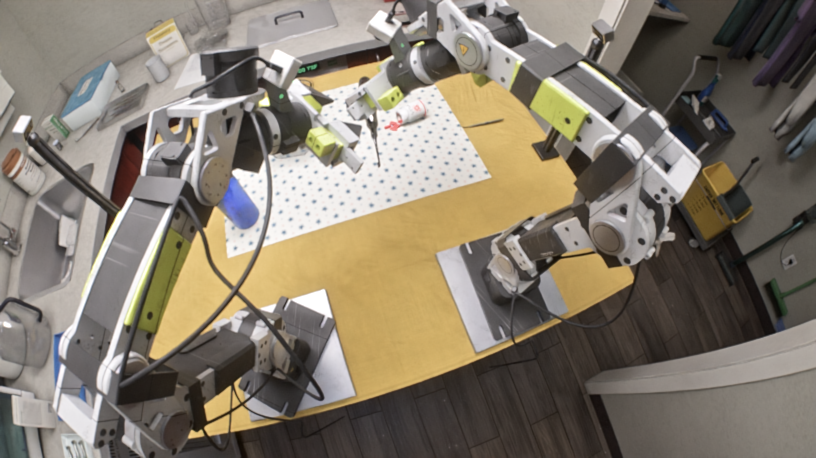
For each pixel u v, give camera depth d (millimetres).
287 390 529
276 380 479
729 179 1469
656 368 917
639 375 960
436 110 877
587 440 1201
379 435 1245
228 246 685
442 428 1261
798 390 322
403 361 584
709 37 1297
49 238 772
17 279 585
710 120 1359
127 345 159
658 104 1952
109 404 149
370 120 498
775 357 401
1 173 595
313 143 366
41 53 761
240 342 362
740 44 878
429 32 330
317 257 678
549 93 254
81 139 858
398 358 586
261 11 1177
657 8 1331
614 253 282
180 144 223
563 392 1317
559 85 248
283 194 749
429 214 727
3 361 386
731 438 512
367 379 567
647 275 1575
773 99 1021
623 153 217
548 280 640
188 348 309
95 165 789
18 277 588
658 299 1508
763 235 1324
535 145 811
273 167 786
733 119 1363
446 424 1269
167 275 211
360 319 620
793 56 728
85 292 177
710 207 1444
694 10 1305
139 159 1032
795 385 334
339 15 1114
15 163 609
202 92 936
